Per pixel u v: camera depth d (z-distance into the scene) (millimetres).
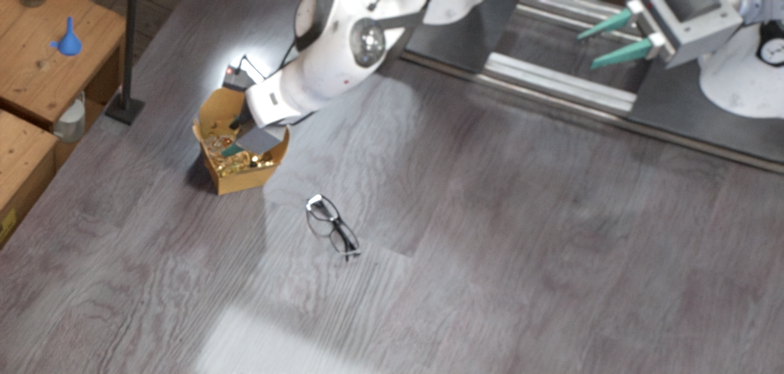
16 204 1901
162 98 1655
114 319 1417
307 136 1606
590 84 1598
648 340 1395
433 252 1478
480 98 1642
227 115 1541
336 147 1592
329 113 1632
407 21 1274
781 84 1498
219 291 1443
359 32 1195
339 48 1203
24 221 1516
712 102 1563
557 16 1714
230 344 1393
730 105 1547
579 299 1432
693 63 1607
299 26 1277
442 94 1649
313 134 1608
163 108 1643
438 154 1581
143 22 2803
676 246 1479
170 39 1730
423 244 1486
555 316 1417
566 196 1531
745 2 1149
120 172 1569
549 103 1625
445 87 1657
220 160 1505
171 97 1656
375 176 1559
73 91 1965
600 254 1473
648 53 1180
